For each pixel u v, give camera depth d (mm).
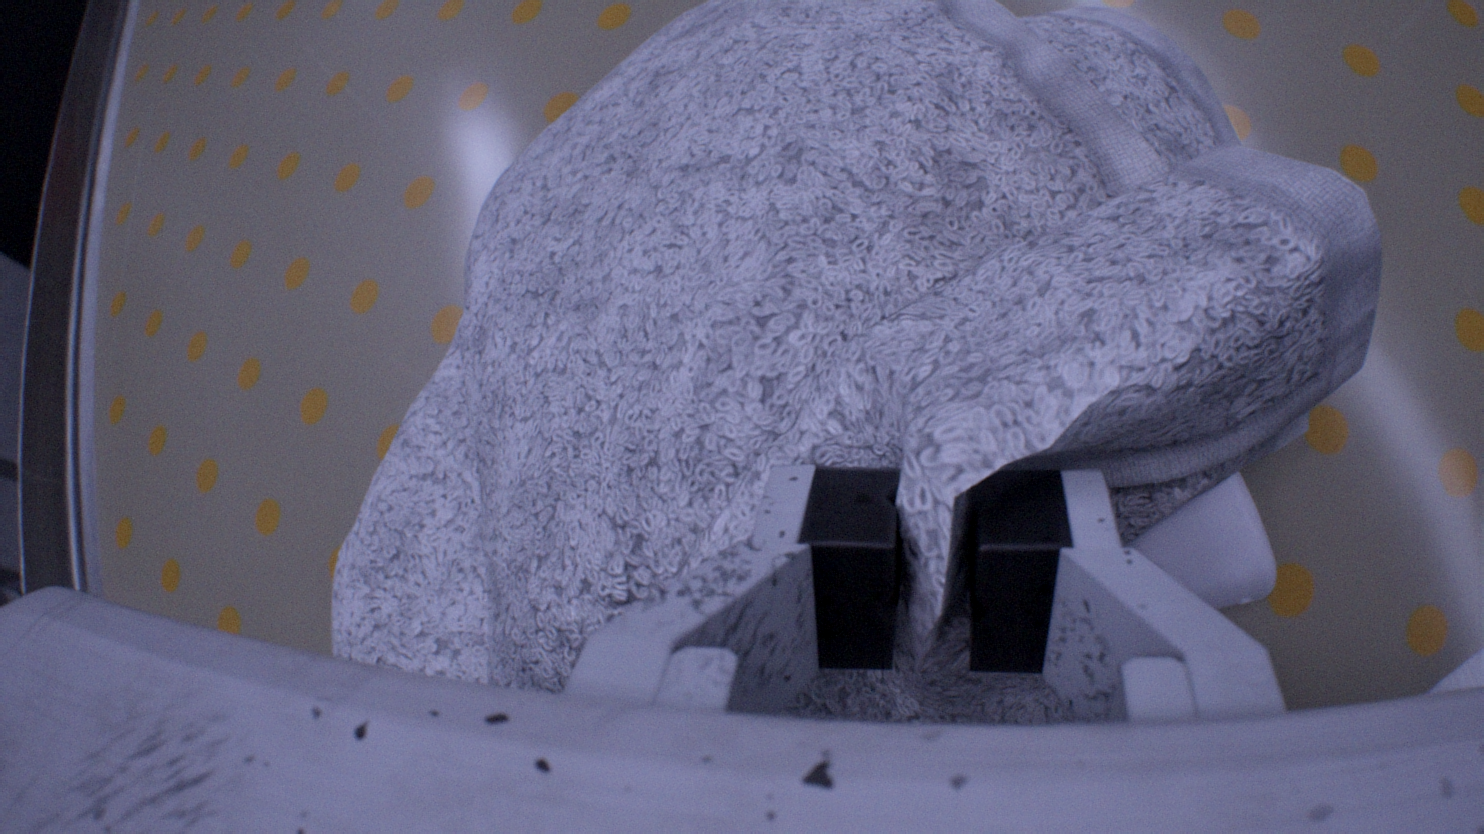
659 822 51
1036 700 120
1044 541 87
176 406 246
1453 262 159
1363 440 155
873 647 96
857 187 134
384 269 236
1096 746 53
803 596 91
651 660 75
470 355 168
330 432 222
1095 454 110
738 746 56
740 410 123
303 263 247
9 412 1619
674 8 240
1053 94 139
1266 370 96
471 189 236
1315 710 53
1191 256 94
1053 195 130
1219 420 103
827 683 116
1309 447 158
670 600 82
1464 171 164
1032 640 92
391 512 182
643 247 144
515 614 139
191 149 292
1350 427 156
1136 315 92
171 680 61
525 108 241
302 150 267
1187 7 198
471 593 176
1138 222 105
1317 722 51
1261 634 149
